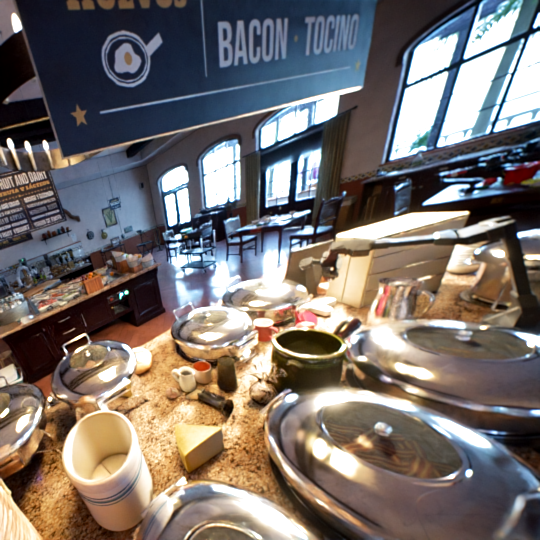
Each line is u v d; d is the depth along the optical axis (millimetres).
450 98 3442
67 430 1006
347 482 433
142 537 472
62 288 3968
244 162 6151
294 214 4191
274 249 4955
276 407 631
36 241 8361
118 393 803
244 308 1209
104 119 364
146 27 353
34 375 3148
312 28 492
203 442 662
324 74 548
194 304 3765
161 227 10190
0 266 8078
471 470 386
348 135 4382
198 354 1101
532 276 758
